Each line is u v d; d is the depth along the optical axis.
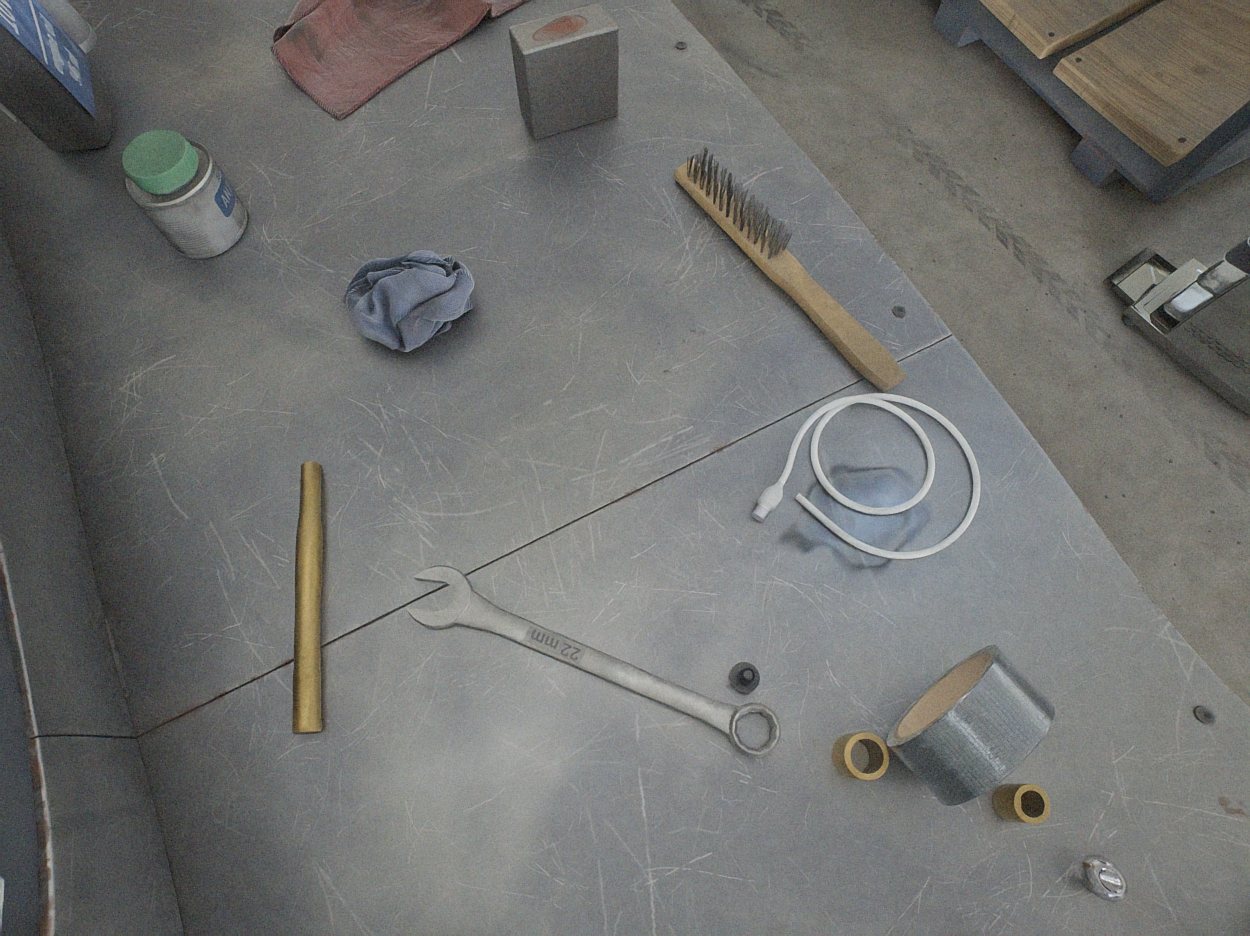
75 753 0.432
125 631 0.524
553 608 0.529
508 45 0.747
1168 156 1.725
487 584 0.536
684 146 0.692
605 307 0.625
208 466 0.572
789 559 0.542
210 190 0.598
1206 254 1.748
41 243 0.657
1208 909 0.459
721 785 0.486
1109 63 1.819
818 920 0.454
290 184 0.679
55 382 0.602
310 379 0.600
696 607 0.529
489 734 0.498
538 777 0.488
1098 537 0.547
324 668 0.515
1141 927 0.453
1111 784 0.482
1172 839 0.471
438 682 0.511
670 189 0.672
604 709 0.504
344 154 0.692
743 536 0.549
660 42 0.748
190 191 0.582
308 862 0.468
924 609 0.528
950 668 0.512
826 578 0.537
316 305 0.627
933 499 0.559
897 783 0.485
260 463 0.573
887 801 0.481
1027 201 1.811
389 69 0.733
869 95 1.946
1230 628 1.409
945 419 0.578
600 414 0.587
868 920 0.454
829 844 0.471
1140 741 0.492
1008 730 0.407
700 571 0.539
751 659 0.516
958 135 1.894
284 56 0.719
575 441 0.579
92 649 0.493
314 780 0.487
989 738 0.408
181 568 0.542
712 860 0.469
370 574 0.540
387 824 0.477
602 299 0.628
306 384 0.599
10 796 0.443
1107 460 1.544
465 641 0.521
